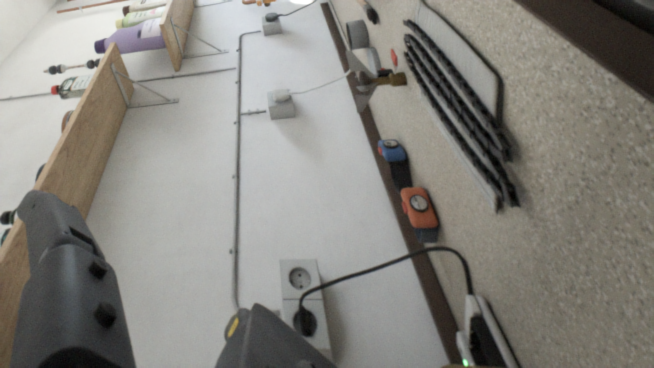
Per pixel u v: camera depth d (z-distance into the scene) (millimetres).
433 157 587
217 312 743
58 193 912
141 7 1713
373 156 947
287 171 974
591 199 268
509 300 424
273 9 1700
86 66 1333
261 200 923
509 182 356
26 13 2193
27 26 2181
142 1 1752
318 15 1564
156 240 903
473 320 472
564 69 269
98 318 69
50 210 116
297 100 1181
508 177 373
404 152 739
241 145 1086
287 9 1669
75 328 64
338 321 684
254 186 961
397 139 799
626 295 255
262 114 1169
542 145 310
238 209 918
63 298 71
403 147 760
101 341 64
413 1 550
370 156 950
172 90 1386
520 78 323
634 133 224
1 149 1342
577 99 262
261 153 1044
